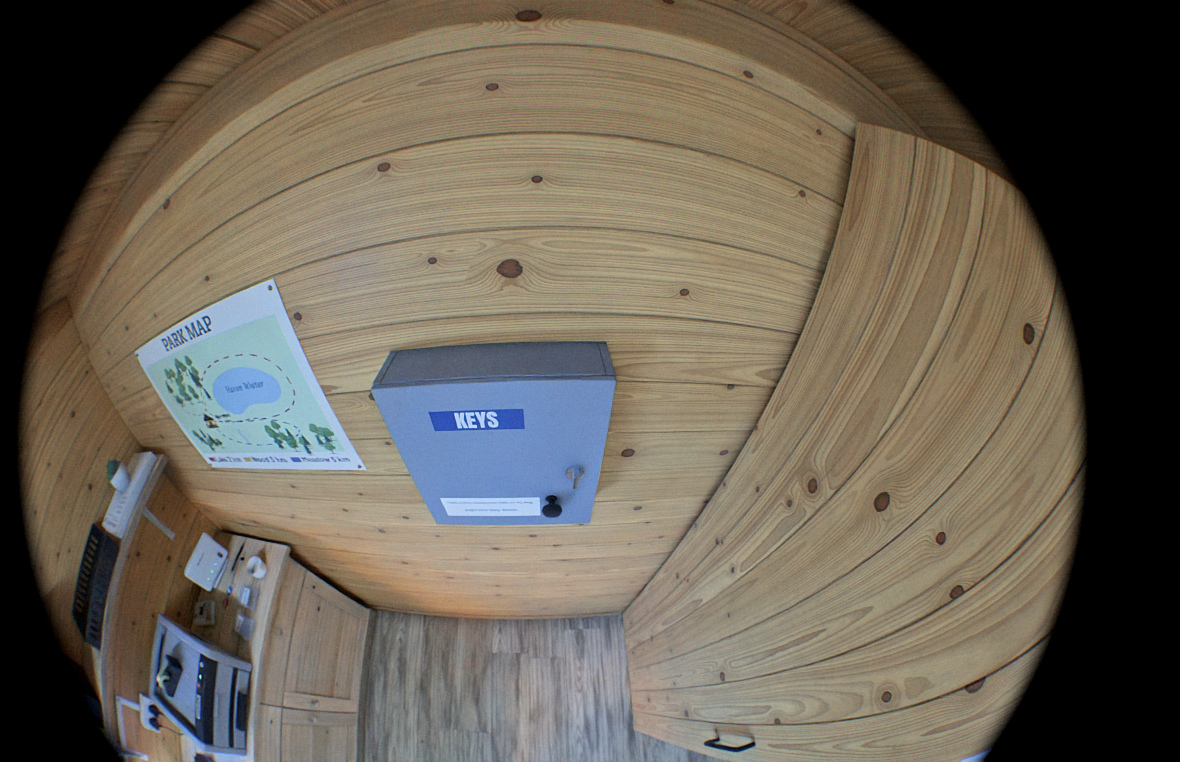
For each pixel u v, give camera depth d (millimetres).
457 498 546
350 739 931
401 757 1005
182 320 298
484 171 261
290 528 848
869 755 123
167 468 608
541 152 249
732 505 605
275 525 840
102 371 266
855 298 260
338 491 680
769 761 300
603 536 862
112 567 230
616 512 768
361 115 184
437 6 90
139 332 267
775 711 346
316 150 200
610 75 178
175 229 180
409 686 1285
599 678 1362
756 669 437
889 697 147
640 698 1095
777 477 461
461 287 363
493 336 418
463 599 1318
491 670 1385
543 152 249
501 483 517
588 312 399
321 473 627
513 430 430
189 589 659
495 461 476
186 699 303
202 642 462
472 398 387
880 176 145
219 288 287
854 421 293
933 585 147
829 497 339
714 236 313
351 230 288
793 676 336
